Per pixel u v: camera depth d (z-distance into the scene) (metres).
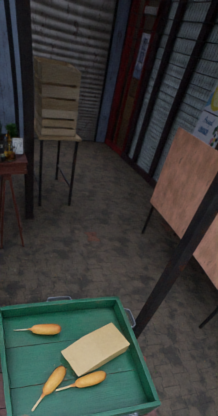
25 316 0.895
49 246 2.417
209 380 1.849
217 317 2.203
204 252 1.811
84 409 0.751
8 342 0.836
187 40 2.514
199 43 2.300
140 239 2.667
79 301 0.889
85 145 4.462
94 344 0.793
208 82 2.278
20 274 2.181
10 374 0.782
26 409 0.734
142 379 0.801
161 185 2.105
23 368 0.796
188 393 1.774
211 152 1.441
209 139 2.242
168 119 2.763
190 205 1.810
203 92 2.332
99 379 0.760
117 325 0.917
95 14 3.264
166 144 3.014
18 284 2.119
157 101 2.891
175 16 2.580
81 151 4.186
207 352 1.979
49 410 0.739
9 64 3.416
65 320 0.903
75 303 0.892
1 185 2.096
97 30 3.352
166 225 2.932
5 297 2.034
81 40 3.373
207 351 1.984
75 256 2.375
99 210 2.904
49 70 1.641
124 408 0.711
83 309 0.937
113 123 4.193
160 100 2.939
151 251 2.573
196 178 1.645
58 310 0.911
